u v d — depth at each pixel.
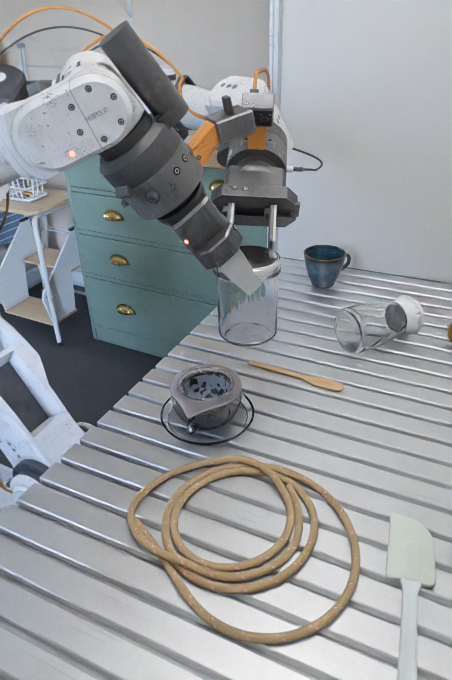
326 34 1.065
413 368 0.916
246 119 0.571
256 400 0.852
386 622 0.540
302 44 1.092
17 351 1.062
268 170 0.758
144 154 0.528
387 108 1.080
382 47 1.034
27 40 2.521
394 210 1.169
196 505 0.674
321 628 0.531
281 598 0.565
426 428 0.785
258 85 0.807
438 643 0.521
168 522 0.643
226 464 0.721
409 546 0.603
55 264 2.479
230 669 0.506
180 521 0.654
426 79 1.027
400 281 1.205
